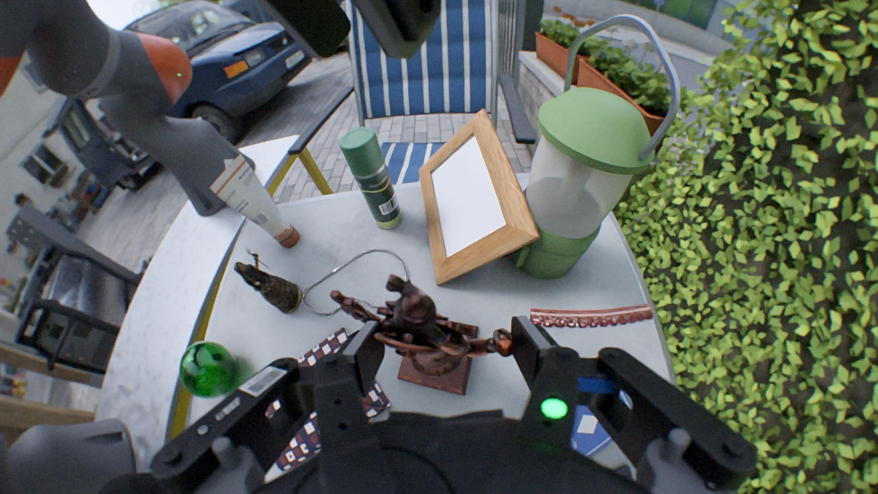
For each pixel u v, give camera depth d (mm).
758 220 265
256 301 310
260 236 381
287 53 2019
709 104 298
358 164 249
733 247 318
